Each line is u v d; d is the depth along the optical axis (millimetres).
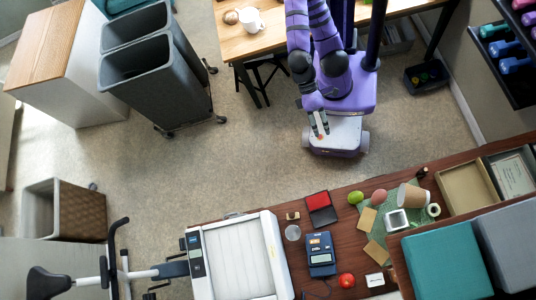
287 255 1282
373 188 1300
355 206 1291
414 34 2373
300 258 1267
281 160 2251
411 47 2339
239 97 2502
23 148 2861
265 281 1109
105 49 1853
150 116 2132
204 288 1120
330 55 1131
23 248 1528
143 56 1877
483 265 602
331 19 1070
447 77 2103
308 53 925
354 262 1216
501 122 1681
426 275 622
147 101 1943
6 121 2789
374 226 1246
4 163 2656
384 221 1228
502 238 590
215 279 1148
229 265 1156
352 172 2115
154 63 1961
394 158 2084
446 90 2163
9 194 2705
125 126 2654
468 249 620
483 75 1732
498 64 1279
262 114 2408
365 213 1262
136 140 2578
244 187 2240
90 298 1890
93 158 2617
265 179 2228
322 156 2198
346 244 1247
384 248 1208
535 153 1149
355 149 1923
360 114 1321
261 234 1172
